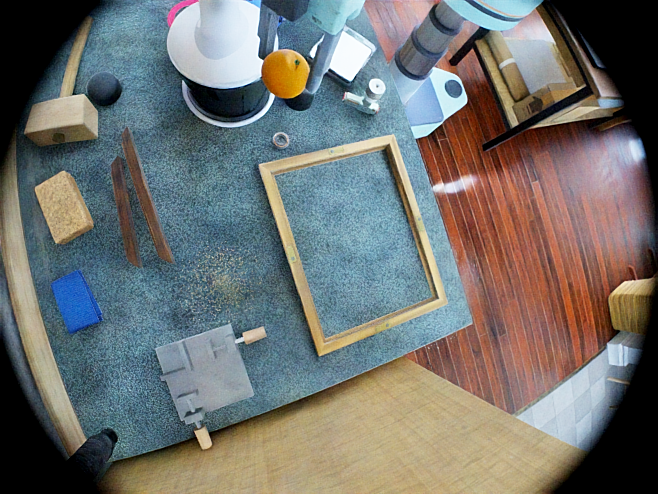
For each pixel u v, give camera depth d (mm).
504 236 1672
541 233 1742
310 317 513
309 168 553
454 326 593
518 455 274
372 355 550
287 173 543
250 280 513
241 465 412
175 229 493
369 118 589
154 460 478
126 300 466
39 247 439
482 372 1568
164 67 509
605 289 1856
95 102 465
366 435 405
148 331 470
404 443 363
